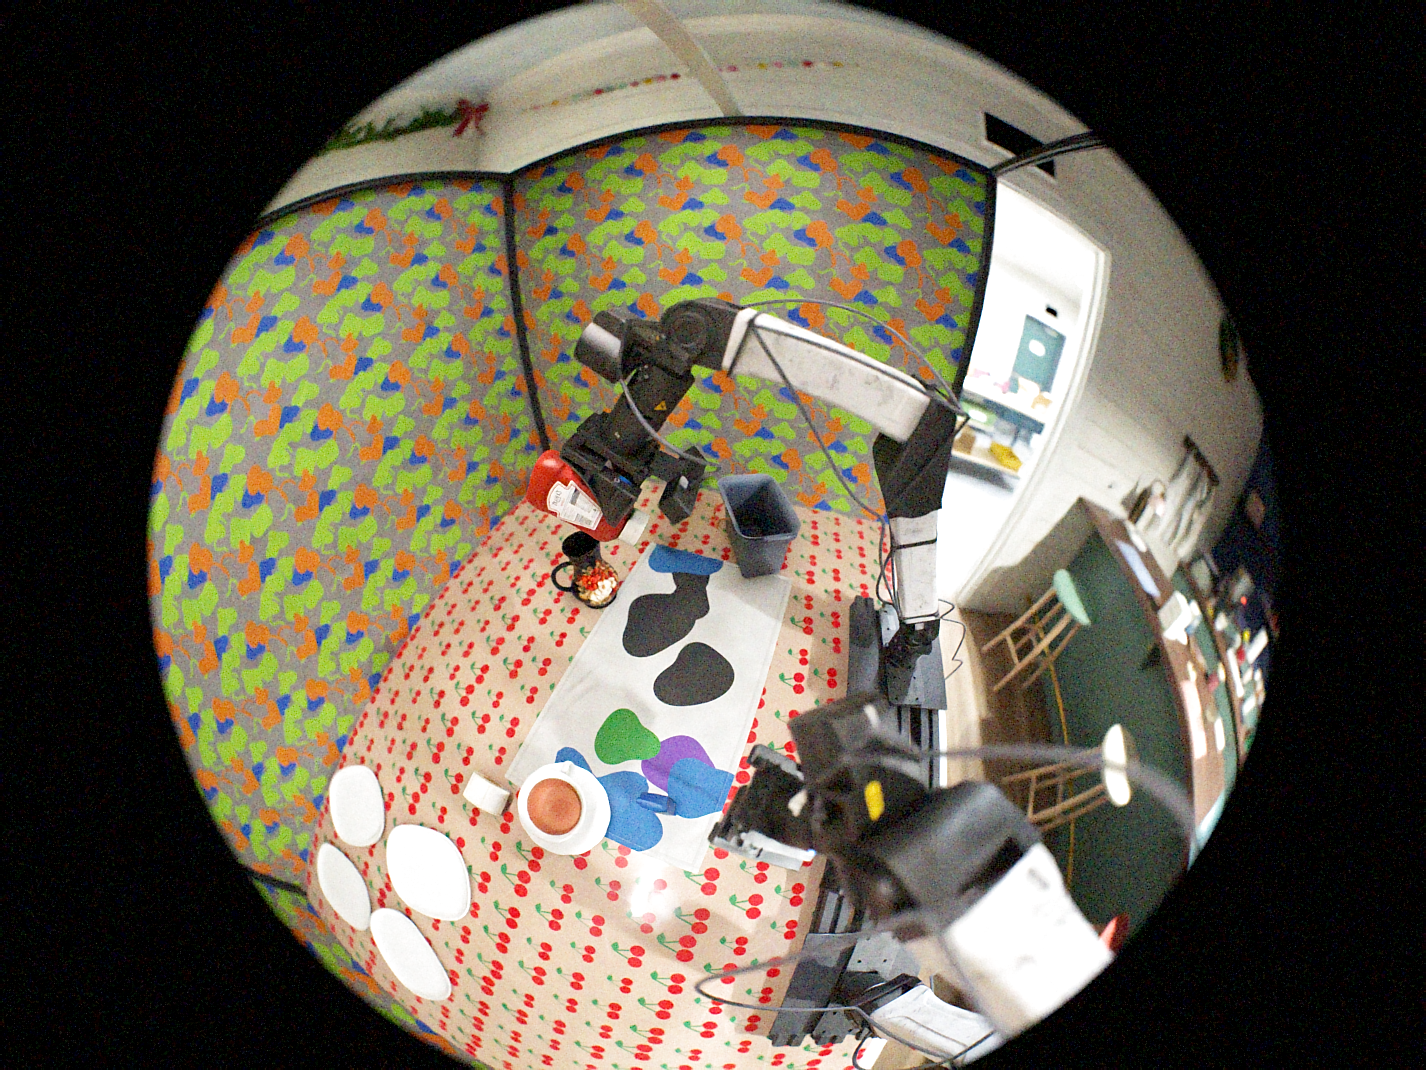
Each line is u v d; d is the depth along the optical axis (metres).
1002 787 0.932
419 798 0.342
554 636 0.618
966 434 2.756
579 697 0.534
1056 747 0.966
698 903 0.306
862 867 0.103
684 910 0.297
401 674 0.507
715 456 0.882
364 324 0.290
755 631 0.643
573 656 0.591
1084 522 1.057
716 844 0.209
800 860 0.226
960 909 0.056
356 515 0.411
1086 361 0.626
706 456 0.889
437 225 0.308
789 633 0.641
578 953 0.220
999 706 1.225
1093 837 0.419
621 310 0.278
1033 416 2.080
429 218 0.277
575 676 0.562
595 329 0.274
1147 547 0.751
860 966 0.180
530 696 0.525
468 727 0.463
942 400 0.220
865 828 0.131
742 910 0.298
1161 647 0.404
